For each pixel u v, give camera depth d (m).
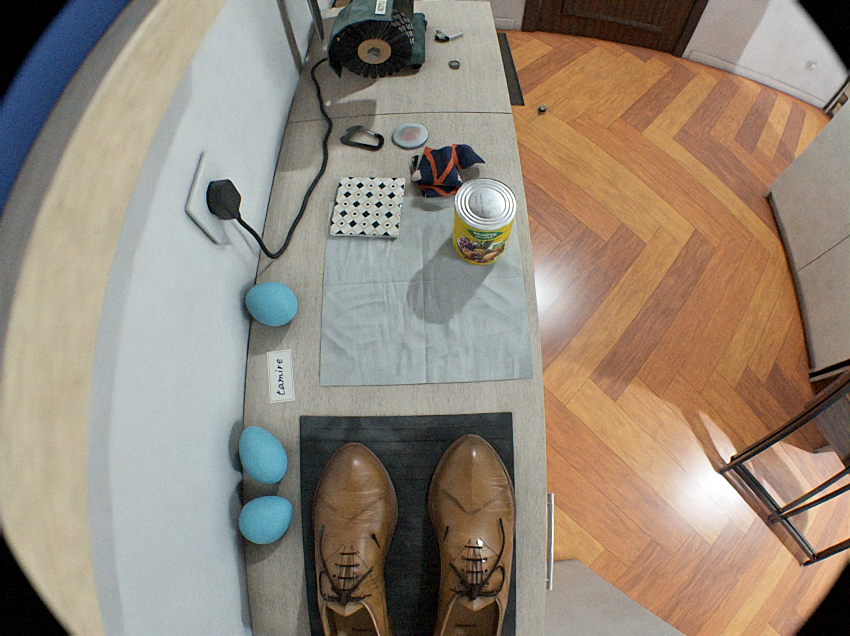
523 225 0.611
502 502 0.460
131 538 0.263
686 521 1.240
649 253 1.558
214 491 0.431
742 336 1.444
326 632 0.370
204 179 0.415
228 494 0.466
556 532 1.261
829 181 1.137
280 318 0.531
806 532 1.155
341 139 0.663
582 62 1.908
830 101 1.844
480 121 0.674
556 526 1.268
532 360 0.552
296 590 0.462
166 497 0.332
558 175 1.669
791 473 1.252
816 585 1.051
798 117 1.885
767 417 1.336
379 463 0.496
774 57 1.710
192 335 0.417
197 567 0.358
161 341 0.356
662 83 1.880
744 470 1.218
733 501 1.245
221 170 0.470
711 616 1.097
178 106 0.351
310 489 0.502
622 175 1.672
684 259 1.549
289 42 0.647
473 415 0.528
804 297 1.398
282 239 0.613
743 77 1.965
